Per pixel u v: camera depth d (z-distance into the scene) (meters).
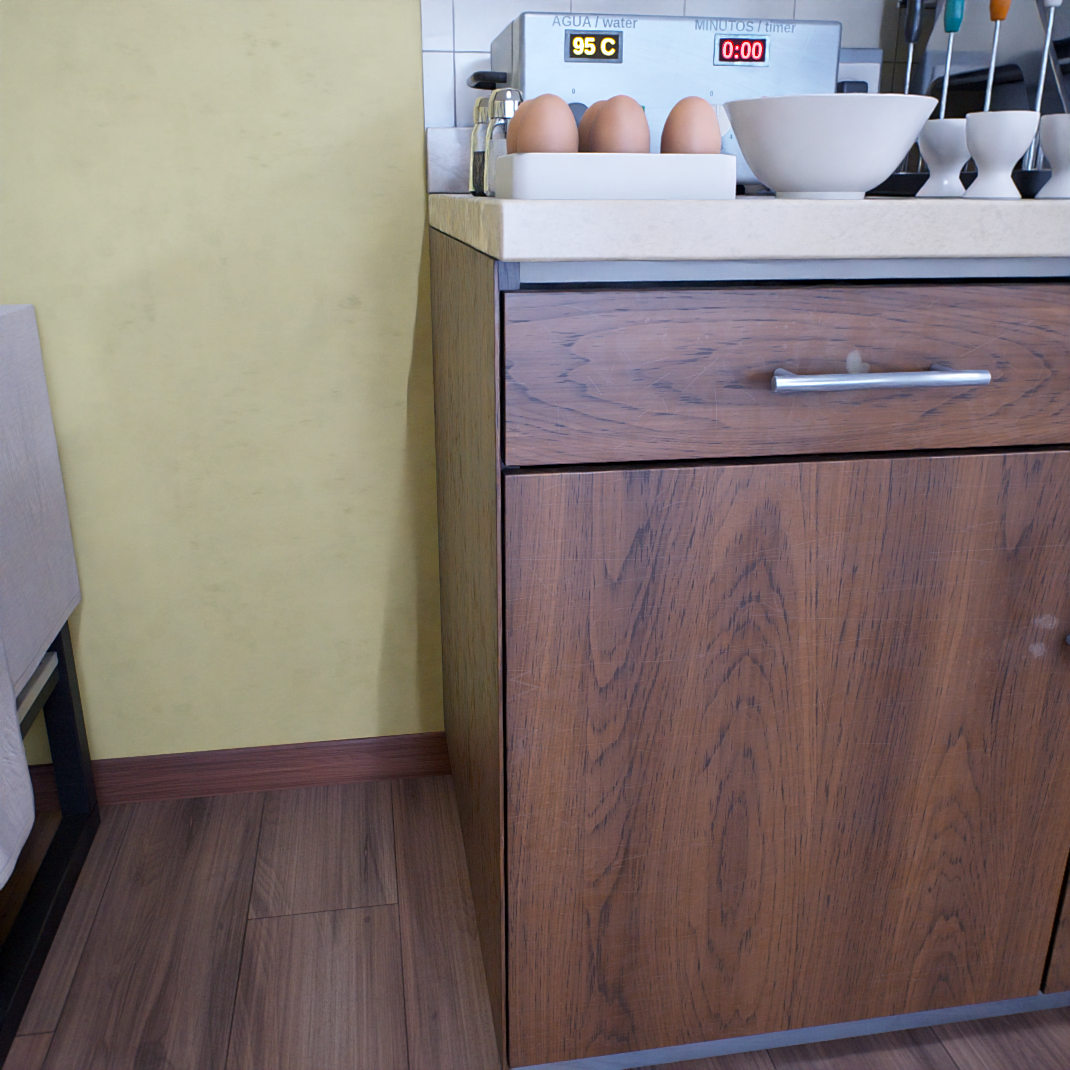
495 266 0.698
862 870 0.933
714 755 0.863
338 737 1.555
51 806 1.506
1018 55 1.020
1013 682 0.891
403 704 1.555
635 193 0.695
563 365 0.731
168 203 1.271
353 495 1.434
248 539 1.430
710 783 0.872
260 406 1.372
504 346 0.719
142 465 1.372
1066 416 0.813
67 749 1.392
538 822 0.856
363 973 1.196
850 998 0.984
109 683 1.465
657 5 1.286
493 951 0.957
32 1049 1.088
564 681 0.816
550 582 0.785
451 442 1.128
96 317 1.301
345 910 1.300
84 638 1.437
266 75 1.242
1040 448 0.831
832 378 0.723
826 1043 1.098
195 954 1.225
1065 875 0.984
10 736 1.082
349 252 1.326
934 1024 1.121
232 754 1.527
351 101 1.268
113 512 1.386
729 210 0.684
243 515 1.417
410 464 1.433
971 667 0.878
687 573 0.802
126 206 1.264
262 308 1.331
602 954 0.914
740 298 0.736
